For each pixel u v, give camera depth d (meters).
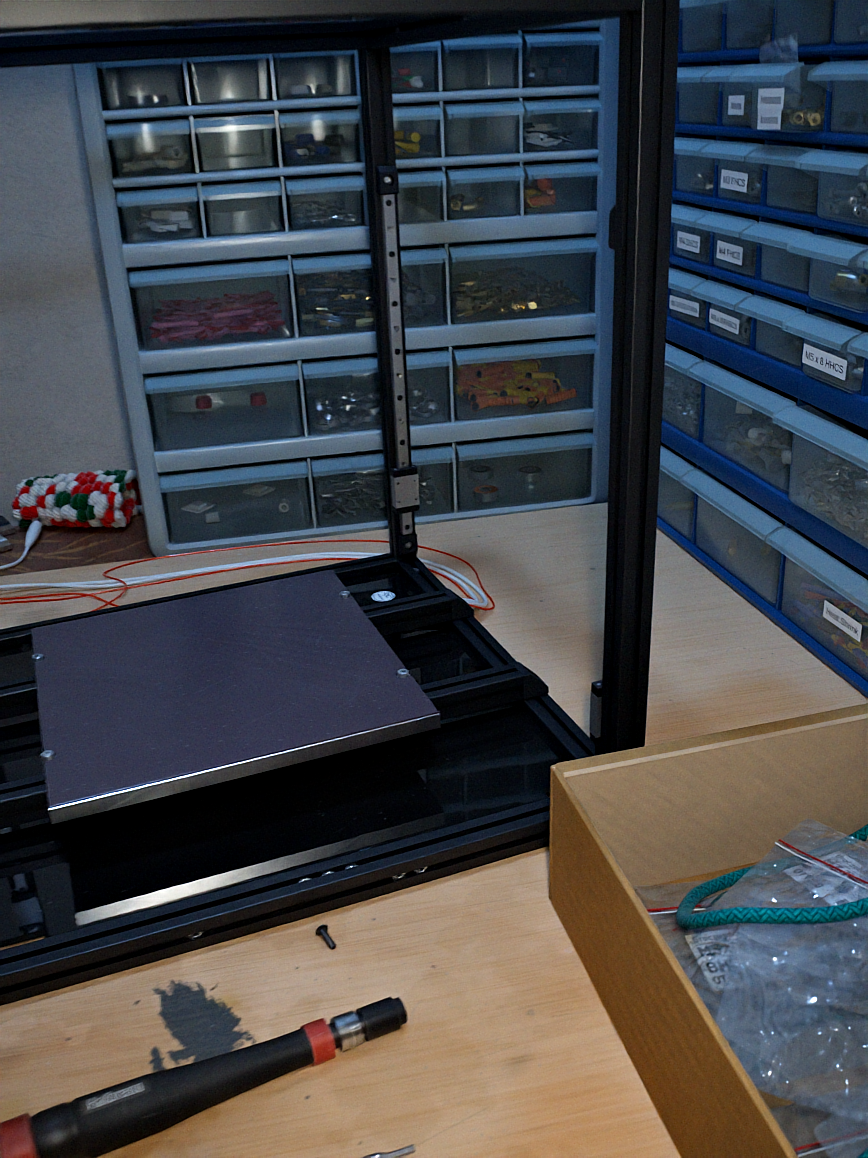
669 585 0.711
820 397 0.572
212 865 0.461
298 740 0.486
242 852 0.468
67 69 0.800
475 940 0.426
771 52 0.548
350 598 0.617
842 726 0.434
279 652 0.562
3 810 0.476
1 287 0.856
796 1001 0.334
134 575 0.763
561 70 0.724
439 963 0.415
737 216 0.659
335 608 0.606
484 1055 0.375
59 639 0.586
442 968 0.413
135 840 0.478
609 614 0.450
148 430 0.767
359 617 0.594
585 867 0.390
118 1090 0.345
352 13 0.311
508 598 0.704
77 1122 0.335
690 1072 0.316
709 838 0.442
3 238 0.841
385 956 0.420
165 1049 0.382
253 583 0.708
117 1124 0.338
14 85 0.797
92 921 0.432
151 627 0.594
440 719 0.546
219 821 0.489
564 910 0.425
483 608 0.675
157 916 0.424
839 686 0.586
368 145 0.620
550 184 0.791
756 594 0.675
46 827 0.489
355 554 0.776
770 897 0.369
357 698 0.516
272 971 0.415
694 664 0.615
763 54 0.571
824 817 0.454
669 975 0.322
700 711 0.570
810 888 0.391
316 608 0.607
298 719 0.502
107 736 0.495
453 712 0.547
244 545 0.817
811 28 0.567
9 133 0.810
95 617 0.608
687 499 0.828
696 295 0.667
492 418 0.816
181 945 0.423
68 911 0.438
